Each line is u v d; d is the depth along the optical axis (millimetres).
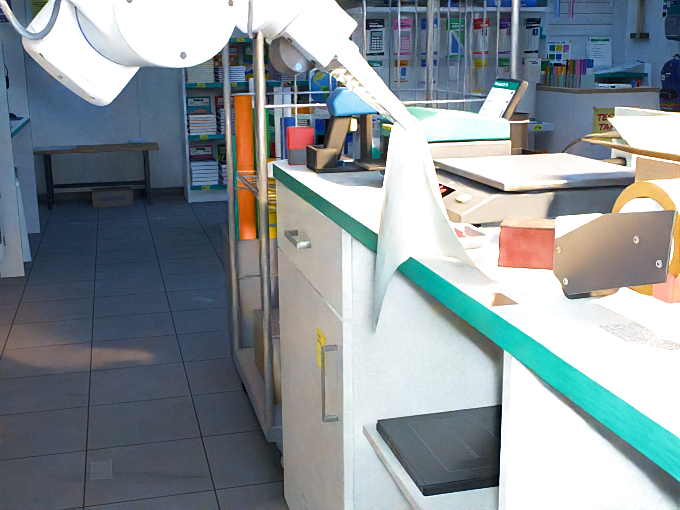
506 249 1028
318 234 1607
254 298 3053
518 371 881
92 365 3296
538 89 5632
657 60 7385
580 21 7642
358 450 1533
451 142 1595
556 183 1255
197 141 7067
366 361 1498
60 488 2371
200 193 6804
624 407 644
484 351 1550
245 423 2769
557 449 913
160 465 2495
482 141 1609
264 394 2568
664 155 1014
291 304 1914
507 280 968
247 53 6981
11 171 4489
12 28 6553
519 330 807
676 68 6787
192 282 4455
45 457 2553
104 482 2401
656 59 7397
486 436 1426
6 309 4026
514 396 886
